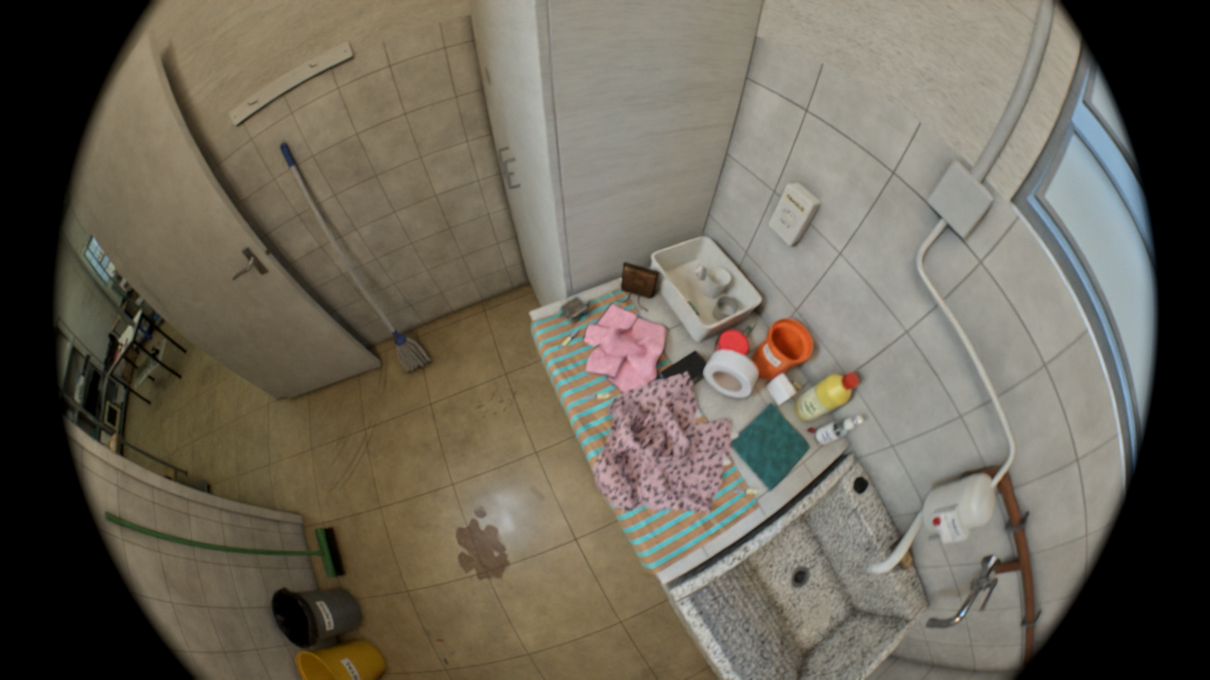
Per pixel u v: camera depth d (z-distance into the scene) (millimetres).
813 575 638
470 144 1145
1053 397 143
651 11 368
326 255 1139
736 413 679
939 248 327
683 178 715
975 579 193
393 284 1478
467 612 975
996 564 172
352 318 1482
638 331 791
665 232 852
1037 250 160
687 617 439
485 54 728
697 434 650
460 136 1096
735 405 690
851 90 355
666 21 390
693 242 859
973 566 235
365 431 1421
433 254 1476
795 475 592
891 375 480
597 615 1013
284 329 1091
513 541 1194
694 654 881
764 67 483
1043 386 165
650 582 1102
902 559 407
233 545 518
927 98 244
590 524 1254
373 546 1087
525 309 1881
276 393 1409
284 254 995
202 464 1021
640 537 535
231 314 850
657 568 498
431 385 1598
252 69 423
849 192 455
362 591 932
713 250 856
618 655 895
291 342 1168
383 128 905
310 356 1302
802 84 433
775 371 677
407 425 1464
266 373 1208
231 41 285
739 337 747
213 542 413
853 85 346
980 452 284
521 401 1573
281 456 1248
